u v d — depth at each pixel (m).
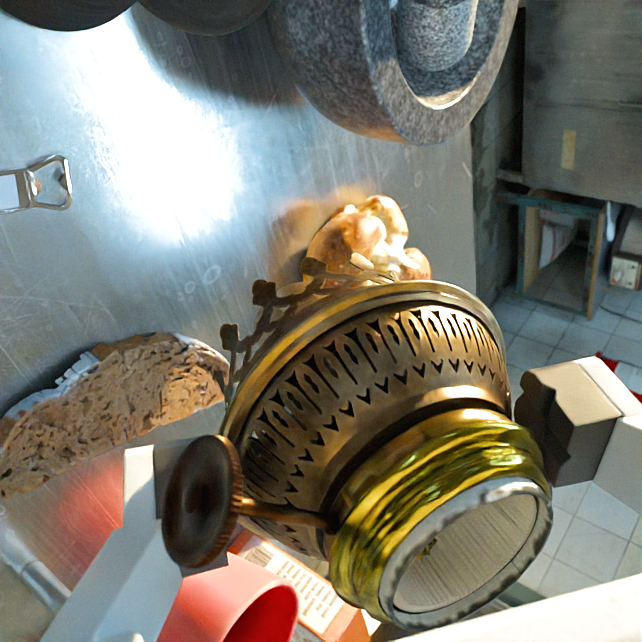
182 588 0.443
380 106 0.355
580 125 2.422
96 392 0.369
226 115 0.403
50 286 0.341
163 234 0.391
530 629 0.072
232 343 0.135
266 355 0.109
